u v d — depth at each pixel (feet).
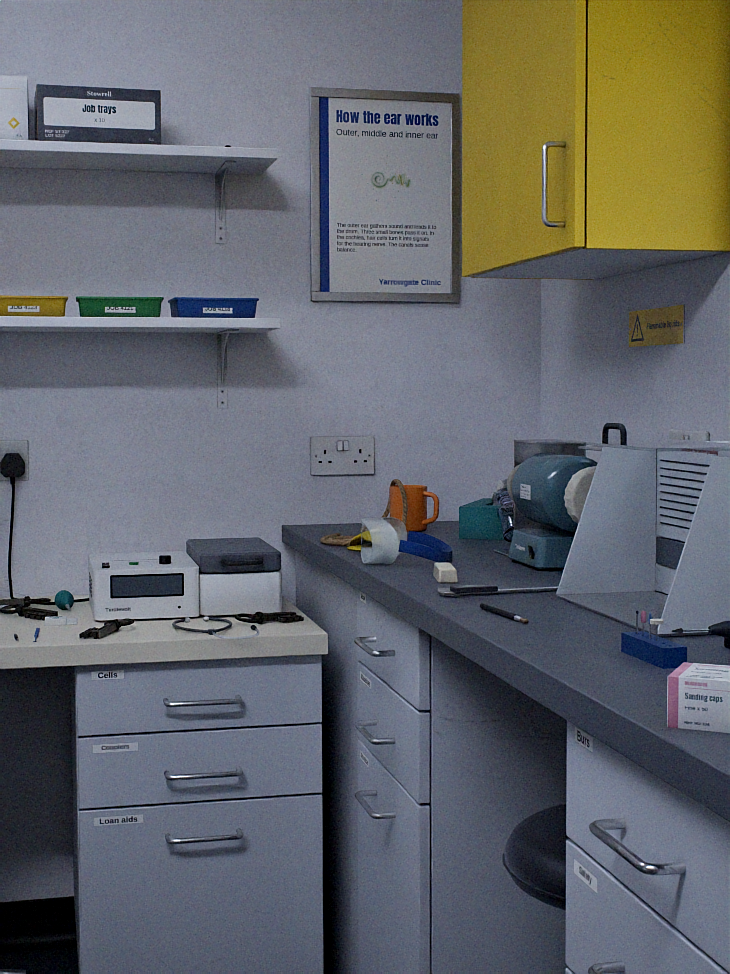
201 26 9.875
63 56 9.683
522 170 8.147
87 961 8.208
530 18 7.969
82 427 9.873
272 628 8.501
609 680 4.726
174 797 8.259
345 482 10.314
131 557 9.357
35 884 10.005
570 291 9.966
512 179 8.321
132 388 9.931
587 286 9.657
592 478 7.234
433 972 6.939
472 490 10.533
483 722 6.913
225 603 8.882
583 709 4.531
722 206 7.545
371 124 10.160
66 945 10.006
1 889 9.955
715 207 7.537
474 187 9.045
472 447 10.511
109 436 9.918
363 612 7.982
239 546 9.247
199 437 10.058
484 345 10.481
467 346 10.452
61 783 10.000
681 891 4.034
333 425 10.267
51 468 9.844
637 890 4.336
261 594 8.929
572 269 8.722
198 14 9.866
